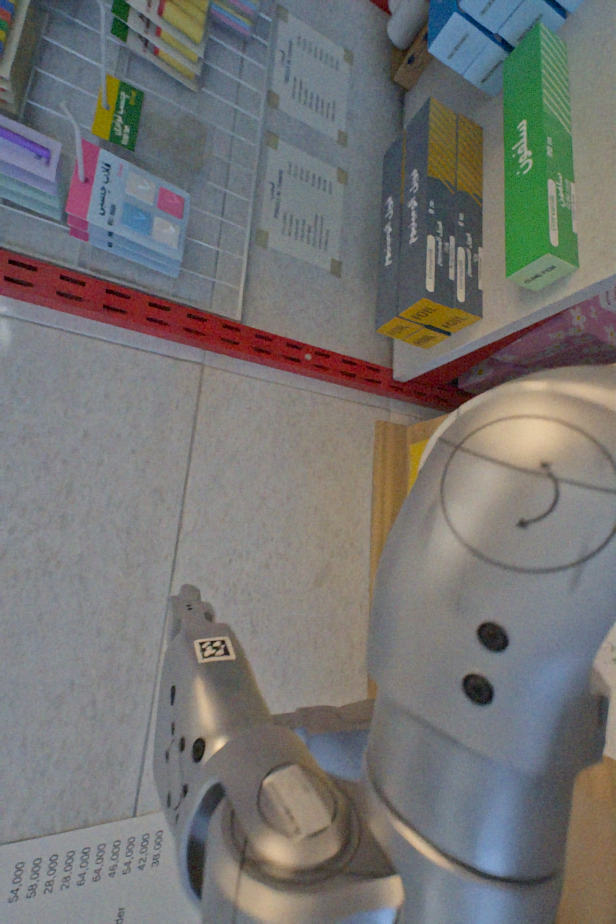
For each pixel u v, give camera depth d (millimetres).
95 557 505
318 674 602
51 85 581
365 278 772
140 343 571
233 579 572
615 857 392
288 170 733
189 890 157
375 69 877
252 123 718
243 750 166
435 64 780
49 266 514
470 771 117
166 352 584
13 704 452
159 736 223
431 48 572
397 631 131
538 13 531
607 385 118
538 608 110
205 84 689
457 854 116
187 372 593
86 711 478
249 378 634
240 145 700
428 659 122
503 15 536
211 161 670
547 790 116
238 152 696
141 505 537
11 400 496
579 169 482
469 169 603
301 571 617
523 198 479
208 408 598
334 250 749
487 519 118
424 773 122
